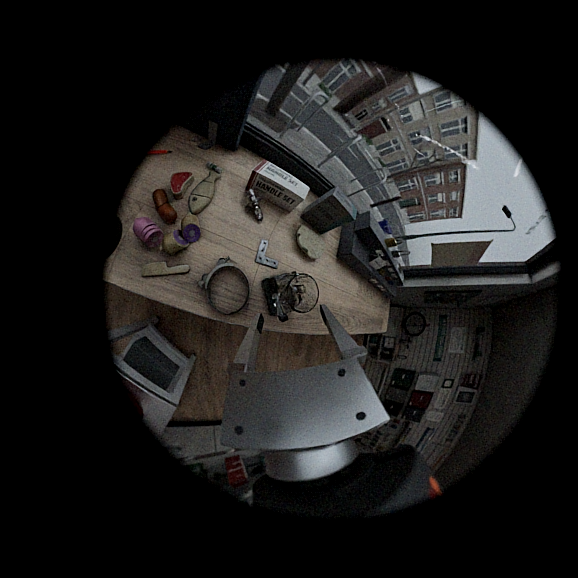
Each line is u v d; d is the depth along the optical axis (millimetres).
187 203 78
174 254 83
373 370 1923
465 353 888
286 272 298
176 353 203
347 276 498
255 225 224
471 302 818
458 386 739
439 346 1268
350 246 411
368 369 1996
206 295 147
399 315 1638
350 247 410
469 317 1012
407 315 1847
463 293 634
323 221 327
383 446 911
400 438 804
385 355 1641
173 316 269
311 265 360
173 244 68
